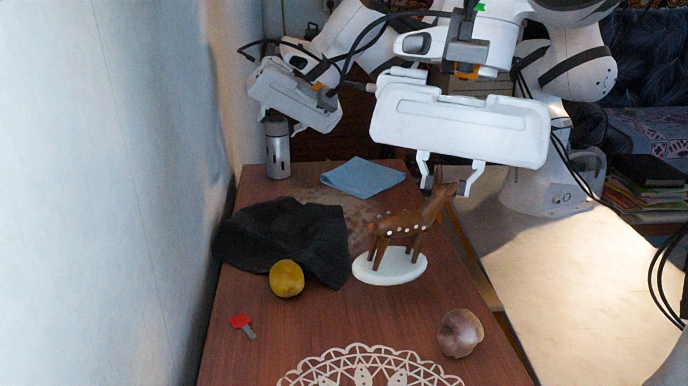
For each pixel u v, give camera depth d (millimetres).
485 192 1204
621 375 676
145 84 439
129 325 372
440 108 519
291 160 2376
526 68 1017
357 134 2350
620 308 806
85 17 318
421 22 852
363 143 2377
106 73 348
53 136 268
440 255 724
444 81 2381
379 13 779
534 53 993
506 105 487
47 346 253
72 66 295
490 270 900
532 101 481
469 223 1060
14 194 229
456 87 2336
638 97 2620
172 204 515
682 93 2641
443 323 553
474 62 412
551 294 837
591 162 1862
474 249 967
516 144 500
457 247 2029
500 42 472
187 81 617
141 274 405
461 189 534
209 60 792
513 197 1113
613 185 1869
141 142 420
